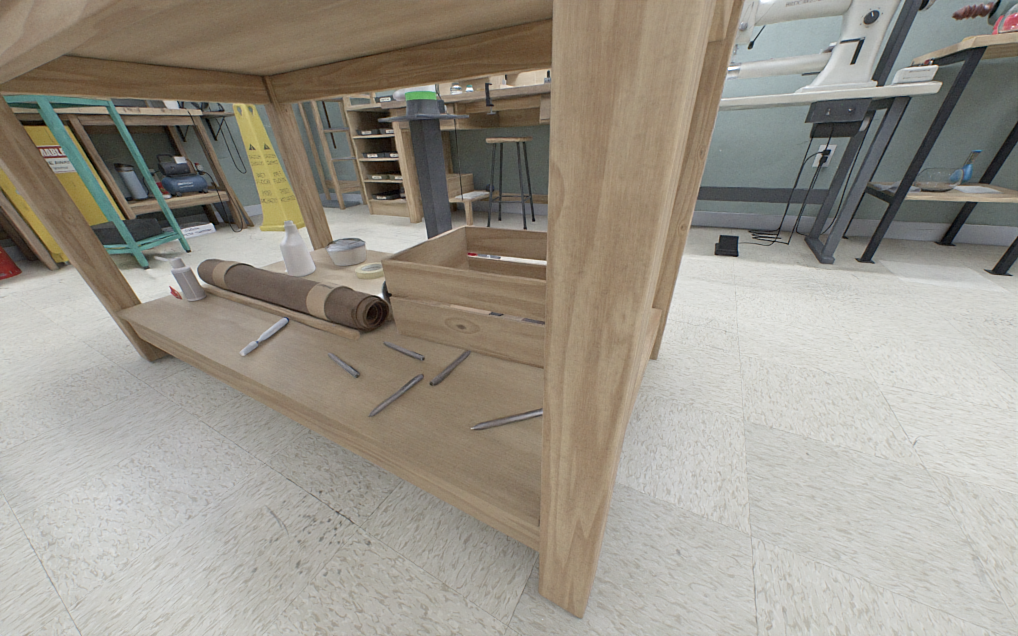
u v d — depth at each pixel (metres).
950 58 1.374
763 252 1.842
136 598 0.536
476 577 0.541
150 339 1.035
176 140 2.780
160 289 1.731
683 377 0.952
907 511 0.604
